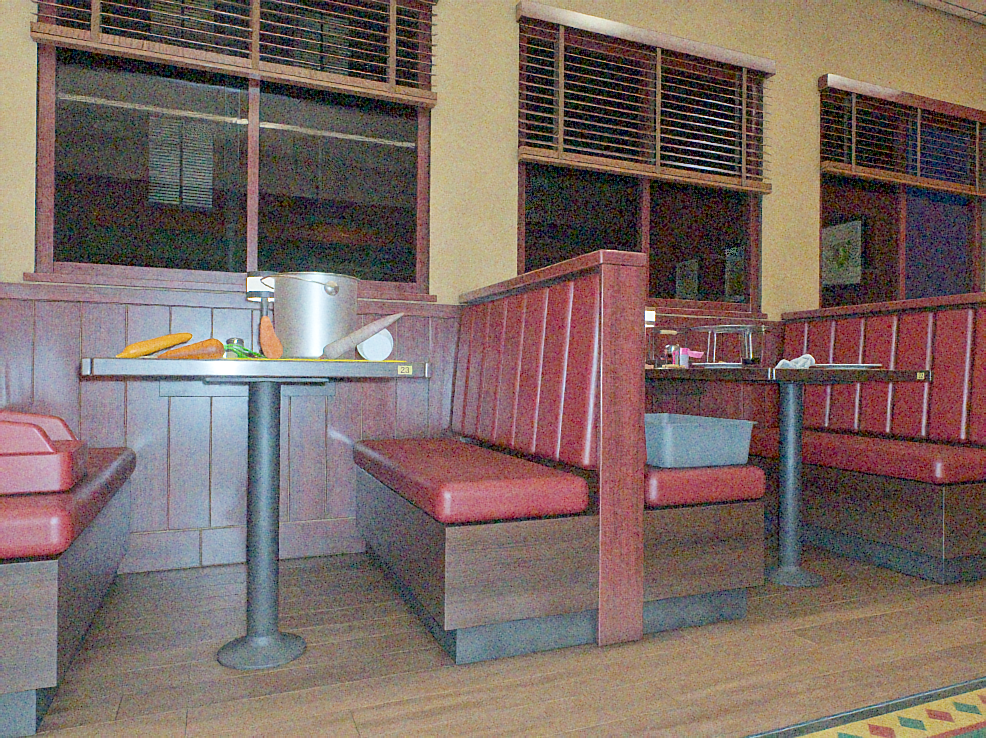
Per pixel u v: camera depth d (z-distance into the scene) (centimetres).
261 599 169.5
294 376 150.3
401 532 200.9
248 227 256.4
